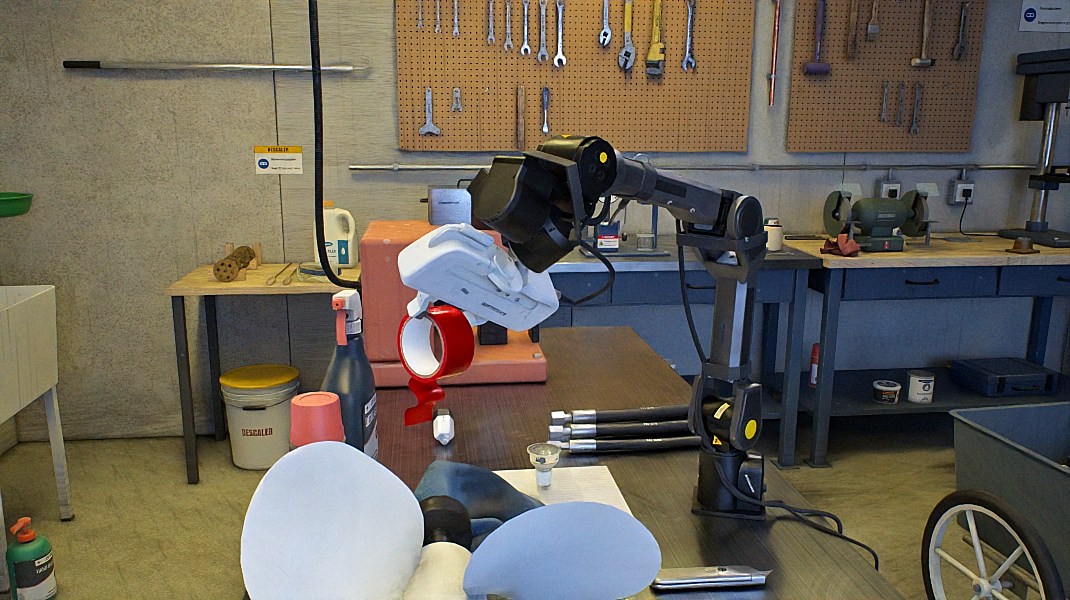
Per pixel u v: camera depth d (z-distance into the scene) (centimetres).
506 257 92.7
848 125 391.7
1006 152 407.6
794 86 384.3
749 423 112.5
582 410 148.3
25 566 246.6
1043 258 344.6
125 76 348.7
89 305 366.8
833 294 340.7
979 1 387.0
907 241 381.8
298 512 52.4
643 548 56.0
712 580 96.6
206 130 357.5
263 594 51.4
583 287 326.2
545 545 53.8
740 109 383.3
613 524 54.4
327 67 354.6
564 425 148.9
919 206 352.6
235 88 355.4
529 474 127.9
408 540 56.4
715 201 102.4
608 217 336.5
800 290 338.4
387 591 54.1
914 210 355.4
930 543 238.1
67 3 340.0
